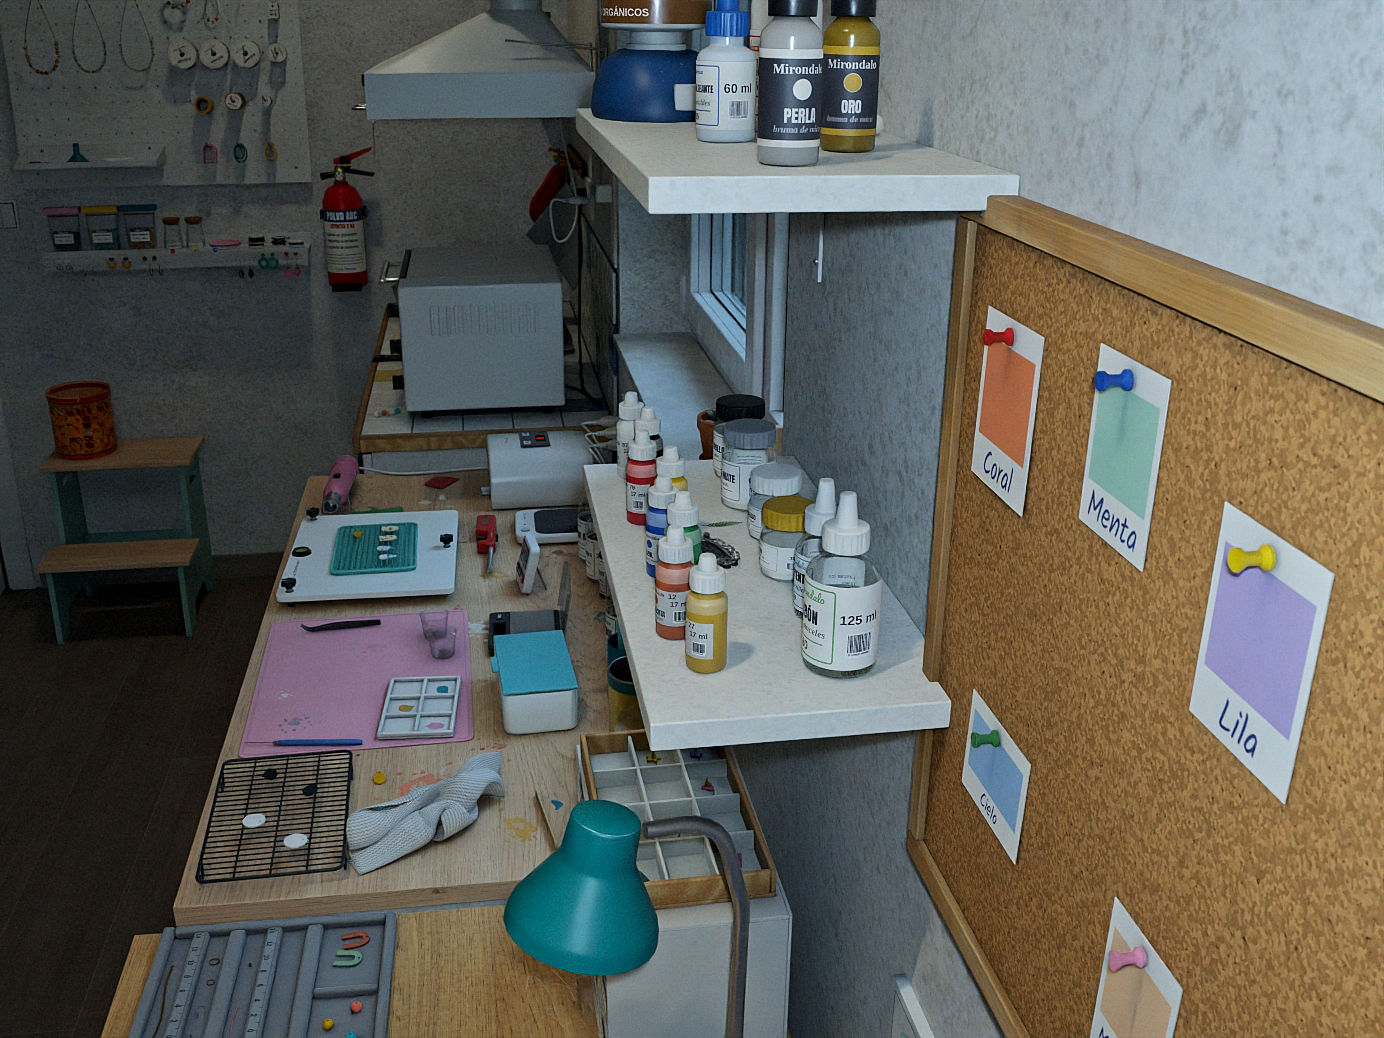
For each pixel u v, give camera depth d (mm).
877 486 936
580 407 2809
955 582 750
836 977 1124
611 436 2435
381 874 1397
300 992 1207
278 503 3910
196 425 3784
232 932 1285
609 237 2713
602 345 2870
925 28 786
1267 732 446
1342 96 409
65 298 3594
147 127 3448
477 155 3642
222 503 3881
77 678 3357
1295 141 435
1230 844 474
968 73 722
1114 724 563
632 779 1208
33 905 2502
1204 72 488
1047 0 618
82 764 2977
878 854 979
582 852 857
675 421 2054
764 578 928
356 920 1308
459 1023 1192
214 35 3394
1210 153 488
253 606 3775
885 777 952
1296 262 439
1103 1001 581
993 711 702
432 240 3706
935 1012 862
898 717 765
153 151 3470
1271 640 442
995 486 677
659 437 1066
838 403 1028
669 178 631
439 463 2663
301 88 3478
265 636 1918
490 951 1286
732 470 1037
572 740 1659
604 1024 1103
